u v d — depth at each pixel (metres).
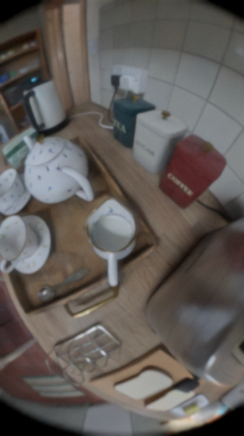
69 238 0.243
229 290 0.074
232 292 0.070
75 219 0.260
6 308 0.727
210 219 0.284
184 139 0.200
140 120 0.228
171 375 0.107
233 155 0.202
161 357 0.137
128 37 0.131
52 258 0.224
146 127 0.231
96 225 0.213
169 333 0.090
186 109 0.230
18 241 0.214
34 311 0.152
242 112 0.123
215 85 0.128
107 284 0.219
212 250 0.167
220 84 0.117
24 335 0.632
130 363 0.139
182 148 0.186
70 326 0.174
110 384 0.096
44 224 0.233
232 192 0.253
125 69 0.227
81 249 0.237
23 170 0.299
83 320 0.184
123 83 0.257
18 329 0.648
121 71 0.240
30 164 0.175
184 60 0.125
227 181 0.253
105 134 0.393
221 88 0.123
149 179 0.320
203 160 0.178
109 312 0.196
